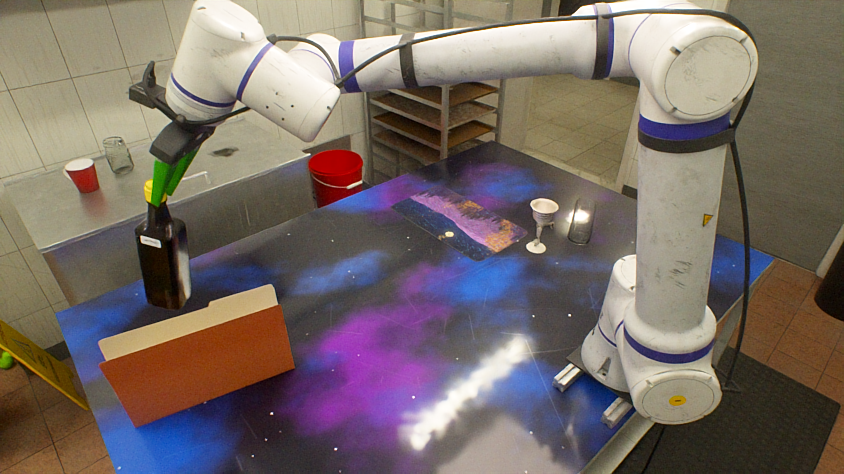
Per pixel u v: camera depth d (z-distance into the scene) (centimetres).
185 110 75.2
